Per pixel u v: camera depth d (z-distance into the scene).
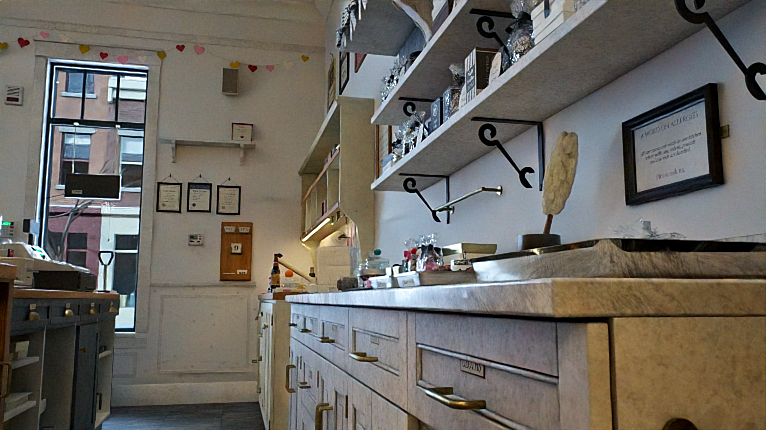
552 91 1.378
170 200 5.412
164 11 5.606
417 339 0.888
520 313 0.510
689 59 1.092
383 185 2.521
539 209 1.618
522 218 1.713
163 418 4.598
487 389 0.656
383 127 3.382
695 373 0.478
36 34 5.328
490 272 0.737
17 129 5.201
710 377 0.480
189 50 5.615
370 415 1.172
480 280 0.769
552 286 0.460
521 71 1.258
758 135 0.942
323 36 5.928
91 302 3.454
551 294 0.460
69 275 3.219
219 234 5.480
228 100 5.642
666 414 0.468
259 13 5.779
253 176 5.611
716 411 0.478
